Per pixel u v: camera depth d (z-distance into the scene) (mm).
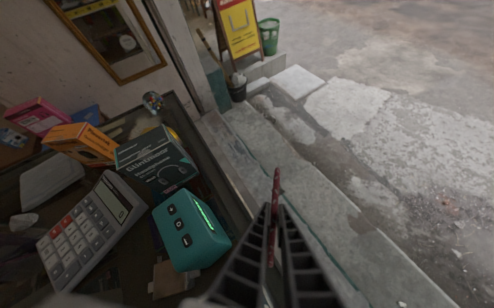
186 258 181
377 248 1094
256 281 70
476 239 1157
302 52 2682
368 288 998
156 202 345
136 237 312
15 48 838
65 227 325
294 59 2598
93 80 1087
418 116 1746
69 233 314
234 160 1441
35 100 925
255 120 1845
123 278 279
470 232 1183
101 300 267
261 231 99
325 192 1330
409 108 1818
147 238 309
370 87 2060
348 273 1047
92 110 1140
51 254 303
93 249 296
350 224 1188
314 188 1359
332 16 3207
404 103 1860
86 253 291
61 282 273
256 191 1268
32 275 300
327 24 3061
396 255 1063
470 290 1032
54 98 1045
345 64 2367
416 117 1741
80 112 1146
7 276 305
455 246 1153
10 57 848
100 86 1128
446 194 1332
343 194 1306
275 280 251
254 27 1926
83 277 282
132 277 278
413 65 2171
